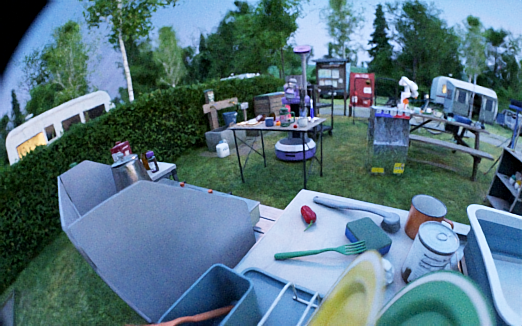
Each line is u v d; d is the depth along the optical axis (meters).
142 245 0.236
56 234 1.467
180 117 3.109
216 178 2.552
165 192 0.254
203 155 3.372
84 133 1.669
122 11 1.284
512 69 11.792
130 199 0.209
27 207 1.018
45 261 1.170
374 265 0.150
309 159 2.883
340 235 0.441
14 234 0.818
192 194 0.298
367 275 0.158
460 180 2.186
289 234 0.455
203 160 3.188
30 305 0.646
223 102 3.566
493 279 0.179
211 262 0.370
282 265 0.381
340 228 0.461
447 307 0.123
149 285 0.254
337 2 12.902
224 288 0.284
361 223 0.422
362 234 0.393
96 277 1.143
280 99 4.777
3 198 0.628
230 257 0.418
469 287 0.106
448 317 0.121
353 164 2.663
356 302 0.175
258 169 2.691
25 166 0.922
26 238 0.994
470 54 11.050
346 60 4.852
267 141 3.820
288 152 2.694
